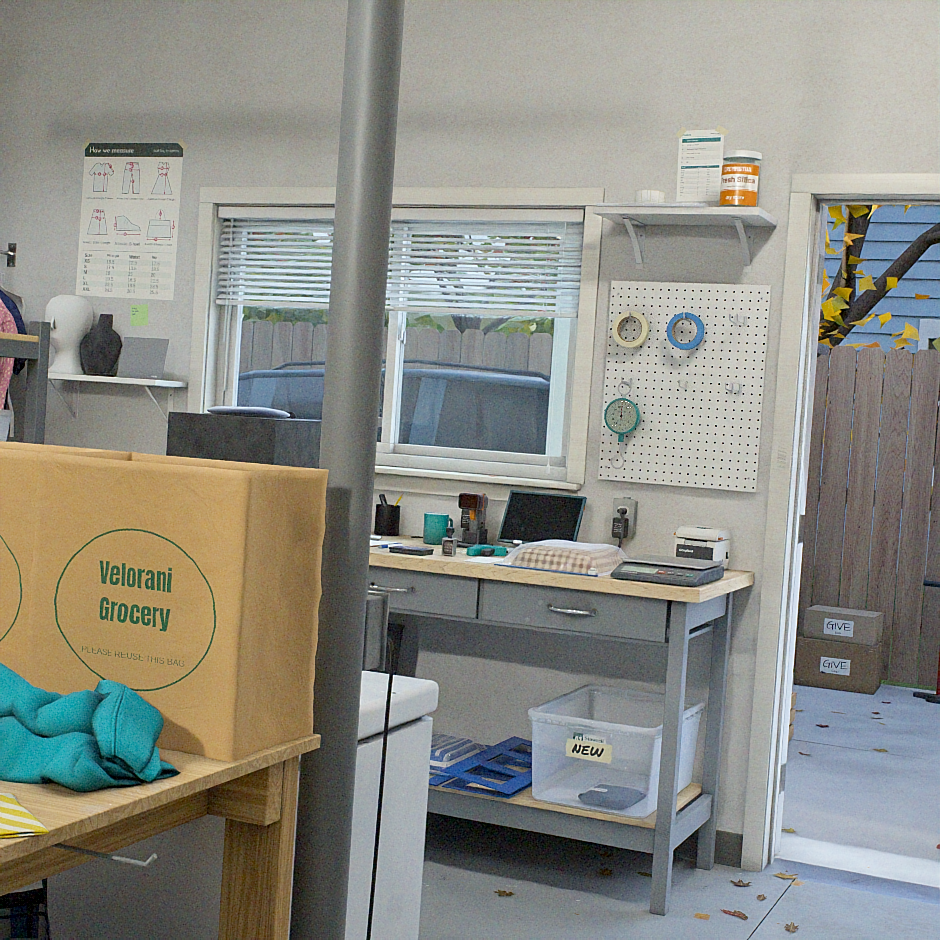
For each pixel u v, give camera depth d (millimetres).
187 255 5344
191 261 5337
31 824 1527
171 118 5367
